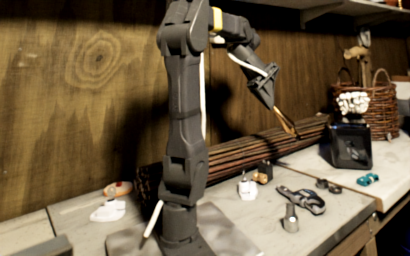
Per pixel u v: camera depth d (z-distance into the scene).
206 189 0.759
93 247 0.538
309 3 1.375
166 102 0.963
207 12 0.616
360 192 0.699
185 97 0.548
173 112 0.550
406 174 0.781
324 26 1.692
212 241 0.514
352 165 0.824
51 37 0.781
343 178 0.774
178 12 0.620
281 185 0.721
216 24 0.682
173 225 0.493
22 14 0.748
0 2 0.723
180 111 0.546
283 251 0.503
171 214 0.498
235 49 0.813
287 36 1.448
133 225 0.605
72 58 0.805
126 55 0.905
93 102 0.819
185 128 0.539
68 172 0.751
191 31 0.555
